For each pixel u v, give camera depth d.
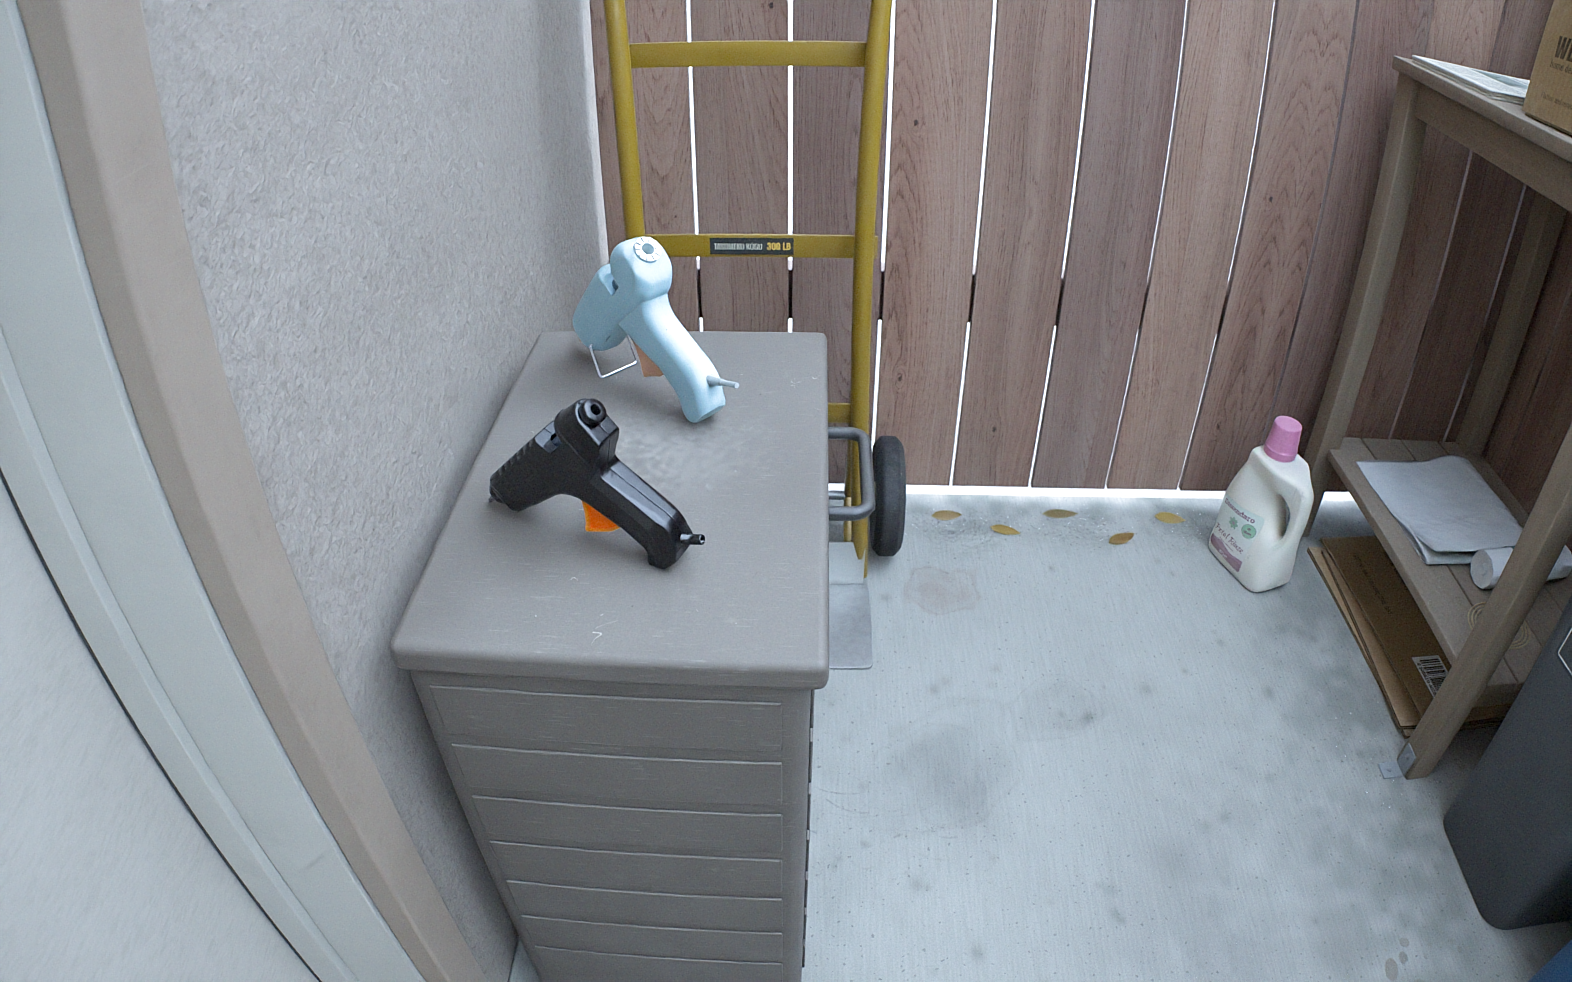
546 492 0.733
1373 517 1.393
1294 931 1.027
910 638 1.486
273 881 0.652
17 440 0.409
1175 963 1.014
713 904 0.852
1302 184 1.376
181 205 0.445
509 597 0.702
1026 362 1.601
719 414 0.904
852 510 0.797
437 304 0.845
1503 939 0.962
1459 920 0.996
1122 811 1.208
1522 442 1.442
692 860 0.806
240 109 0.490
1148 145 1.366
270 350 0.558
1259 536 1.521
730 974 0.943
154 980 0.527
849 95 1.354
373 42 0.658
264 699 0.537
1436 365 1.550
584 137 1.369
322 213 0.613
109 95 0.336
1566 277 1.290
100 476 0.436
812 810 1.229
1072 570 1.609
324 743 0.577
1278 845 1.138
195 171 0.454
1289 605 1.520
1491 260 1.414
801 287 1.540
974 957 1.046
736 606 0.696
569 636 0.670
